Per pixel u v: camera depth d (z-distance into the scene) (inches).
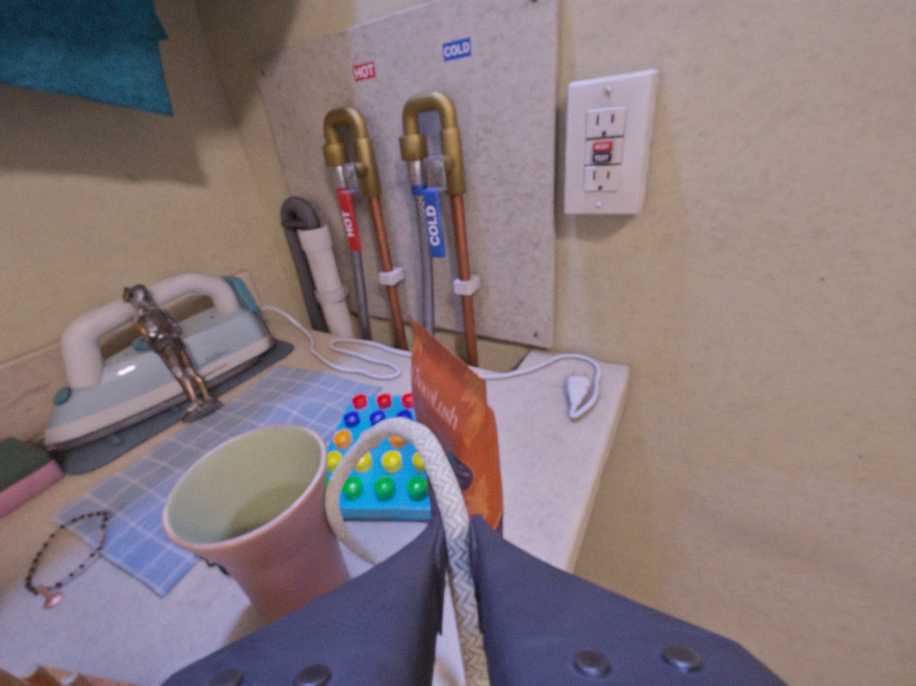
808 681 22.56
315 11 18.95
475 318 21.98
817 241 13.40
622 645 2.03
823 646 20.92
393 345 27.73
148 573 12.20
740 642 23.87
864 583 18.15
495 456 7.22
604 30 13.70
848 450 15.91
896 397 14.28
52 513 14.88
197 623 10.79
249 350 22.39
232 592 11.44
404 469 14.03
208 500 9.38
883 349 13.83
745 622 22.93
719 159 13.72
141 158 21.66
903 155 11.51
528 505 12.87
